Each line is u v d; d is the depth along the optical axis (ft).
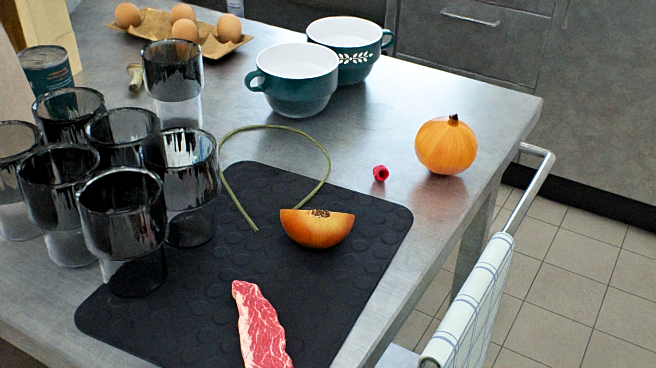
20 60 2.876
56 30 3.289
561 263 6.748
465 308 2.253
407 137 3.053
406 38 7.356
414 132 3.091
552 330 6.012
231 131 3.029
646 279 6.589
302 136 3.036
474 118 3.212
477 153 2.958
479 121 3.189
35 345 2.067
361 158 2.901
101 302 2.152
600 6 6.133
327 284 2.246
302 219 2.281
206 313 2.125
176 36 3.618
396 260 2.371
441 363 2.072
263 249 2.382
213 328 2.075
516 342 5.887
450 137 2.646
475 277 2.378
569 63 6.555
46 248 2.374
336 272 2.295
